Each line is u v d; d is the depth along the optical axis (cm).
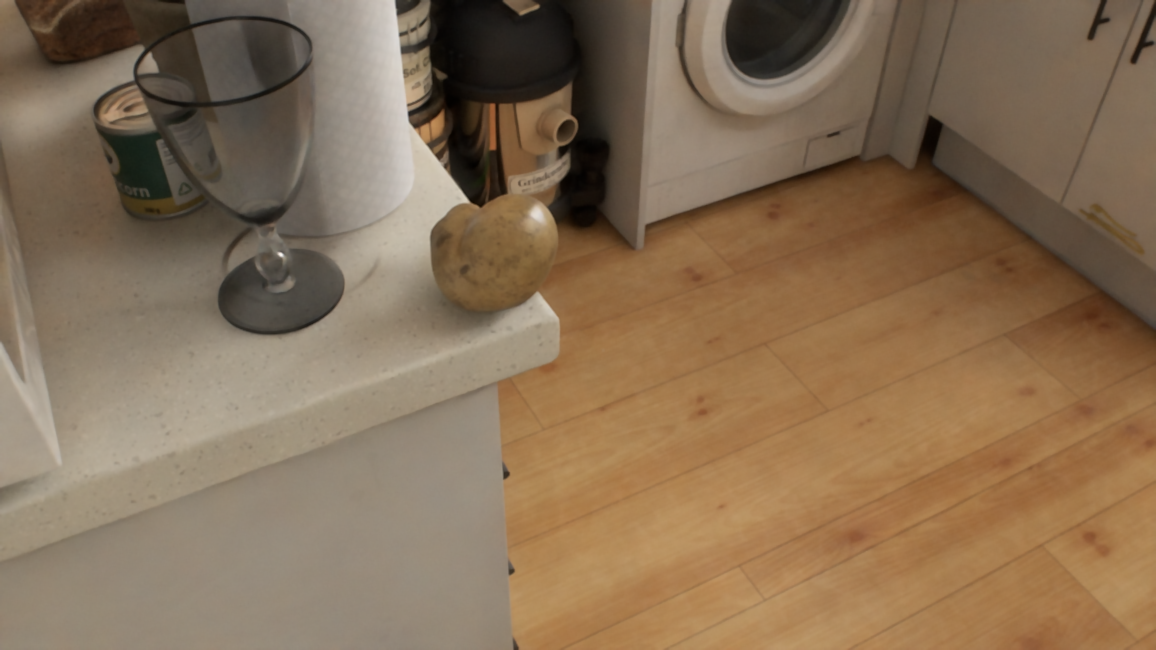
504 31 176.8
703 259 206.9
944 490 163.6
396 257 64.8
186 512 59.3
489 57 177.6
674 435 172.8
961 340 189.0
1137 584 150.1
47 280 63.5
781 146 216.3
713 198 216.6
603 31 191.2
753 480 165.6
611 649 143.9
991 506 161.1
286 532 64.6
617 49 188.5
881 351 187.1
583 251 209.1
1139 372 182.4
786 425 174.2
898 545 156.0
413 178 70.6
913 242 210.4
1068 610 147.2
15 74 82.8
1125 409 175.9
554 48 181.1
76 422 54.8
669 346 188.6
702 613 147.9
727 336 190.4
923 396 178.7
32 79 82.1
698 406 177.6
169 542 60.2
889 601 148.9
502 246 56.2
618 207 210.1
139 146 63.8
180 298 62.1
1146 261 180.6
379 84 61.9
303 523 64.8
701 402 178.3
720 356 186.5
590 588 151.2
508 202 58.7
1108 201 184.0
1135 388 179.5
